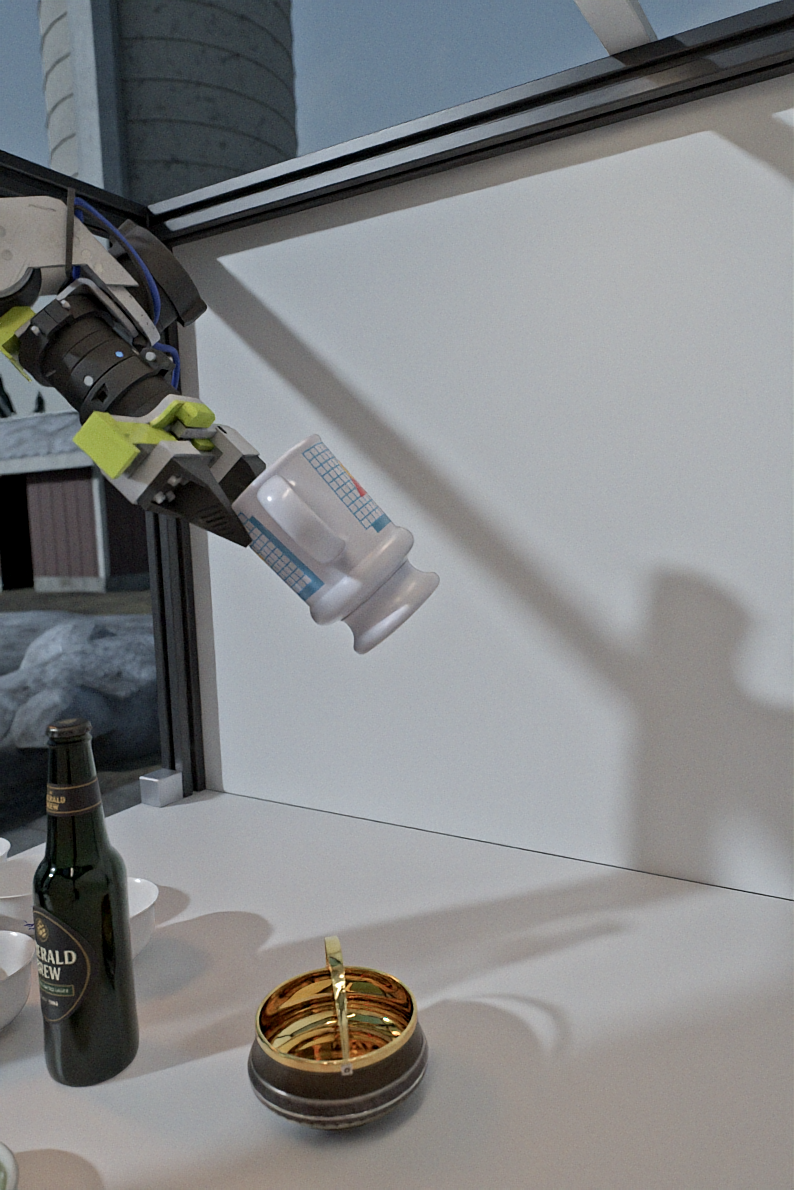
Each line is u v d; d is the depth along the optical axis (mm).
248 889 801
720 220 712
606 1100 498
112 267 522
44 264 510
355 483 530
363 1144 471
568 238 781
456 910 743
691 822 777
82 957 518
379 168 833
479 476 854
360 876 820
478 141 776
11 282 505
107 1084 530
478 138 776
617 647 796
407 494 900
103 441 459
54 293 572
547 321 800
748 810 749
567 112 730
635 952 662
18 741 3768
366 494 533
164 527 1042
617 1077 518
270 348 977
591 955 660
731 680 745
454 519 874
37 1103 515
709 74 670
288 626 1005
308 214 930
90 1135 486
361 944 690
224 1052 557
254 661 1039
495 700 870
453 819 911
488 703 875
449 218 842
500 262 818
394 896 775
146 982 646
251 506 505
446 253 848
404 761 937
